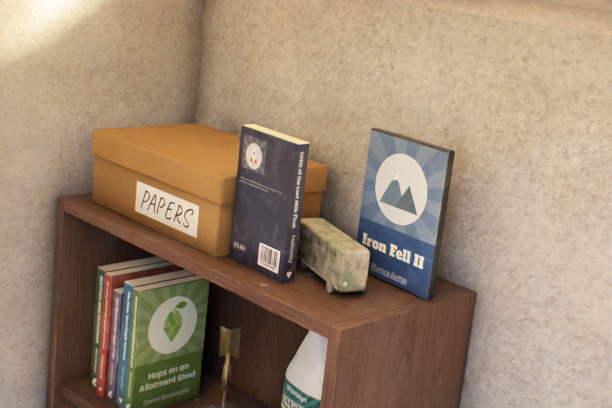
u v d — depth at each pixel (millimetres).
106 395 1547
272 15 1515
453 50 1286
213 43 1619
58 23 1451
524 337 1255
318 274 1255
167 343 1513
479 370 1309
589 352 1193
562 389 1224
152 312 1476
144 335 1476
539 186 1217
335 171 1456
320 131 1469
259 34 1540
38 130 1472
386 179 1271
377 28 1372
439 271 1339
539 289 1232
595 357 1188
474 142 1277
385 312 1184
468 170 1288
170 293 1491
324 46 1446
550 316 1225
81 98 1509
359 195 1427
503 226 1259
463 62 1277
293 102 1503
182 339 1532
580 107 1168
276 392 1566
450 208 1315
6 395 1553
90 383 1579
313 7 1453
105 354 1530
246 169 1272
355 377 1157
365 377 1170
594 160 1162
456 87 1288
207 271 1274
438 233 1218
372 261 1303
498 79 1242
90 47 1498
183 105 1649
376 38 1375
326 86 1451
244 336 1608
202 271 1281
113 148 1443
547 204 1211
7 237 1482
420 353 1239
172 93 1626
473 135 1277
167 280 1507
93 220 1448
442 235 1224
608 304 1169
